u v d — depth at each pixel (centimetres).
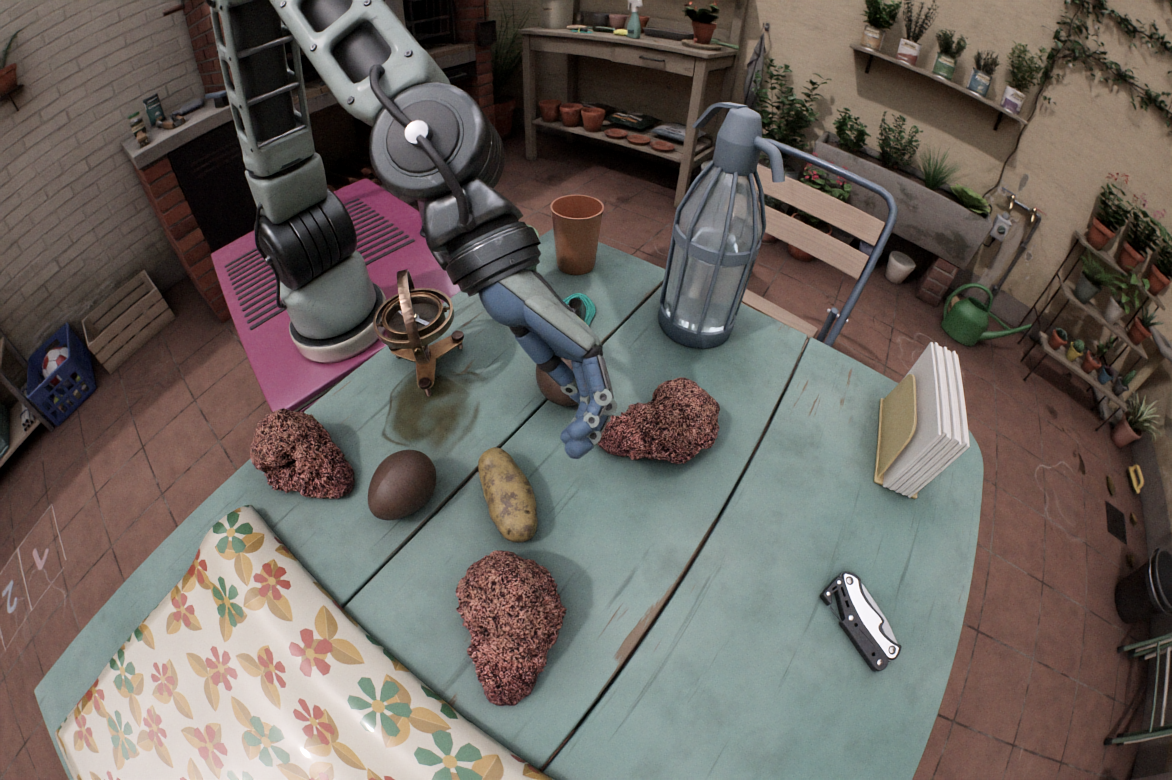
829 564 39.0
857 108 178.0
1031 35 96.3
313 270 60.3
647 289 66.1
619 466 46.6
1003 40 107.8
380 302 74.9
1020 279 168.5
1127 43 61.0
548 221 217.7
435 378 53.7
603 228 214.4
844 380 55.3
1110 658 67.0
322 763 24.8
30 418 108.5
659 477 45.8
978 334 163.5
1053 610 86.4
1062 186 126.7
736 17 176.7
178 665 27.4
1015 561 101.1
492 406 51.3
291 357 71.4
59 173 104.4
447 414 50.2
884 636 32.7
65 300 131.7
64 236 119.8
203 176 129.1
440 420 49.7
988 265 178.4
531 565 34.8
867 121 179.1
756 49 182.4
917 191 159.9
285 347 73.0
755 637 34.7
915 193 161.2
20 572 75.5
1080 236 126.4
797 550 40.2
